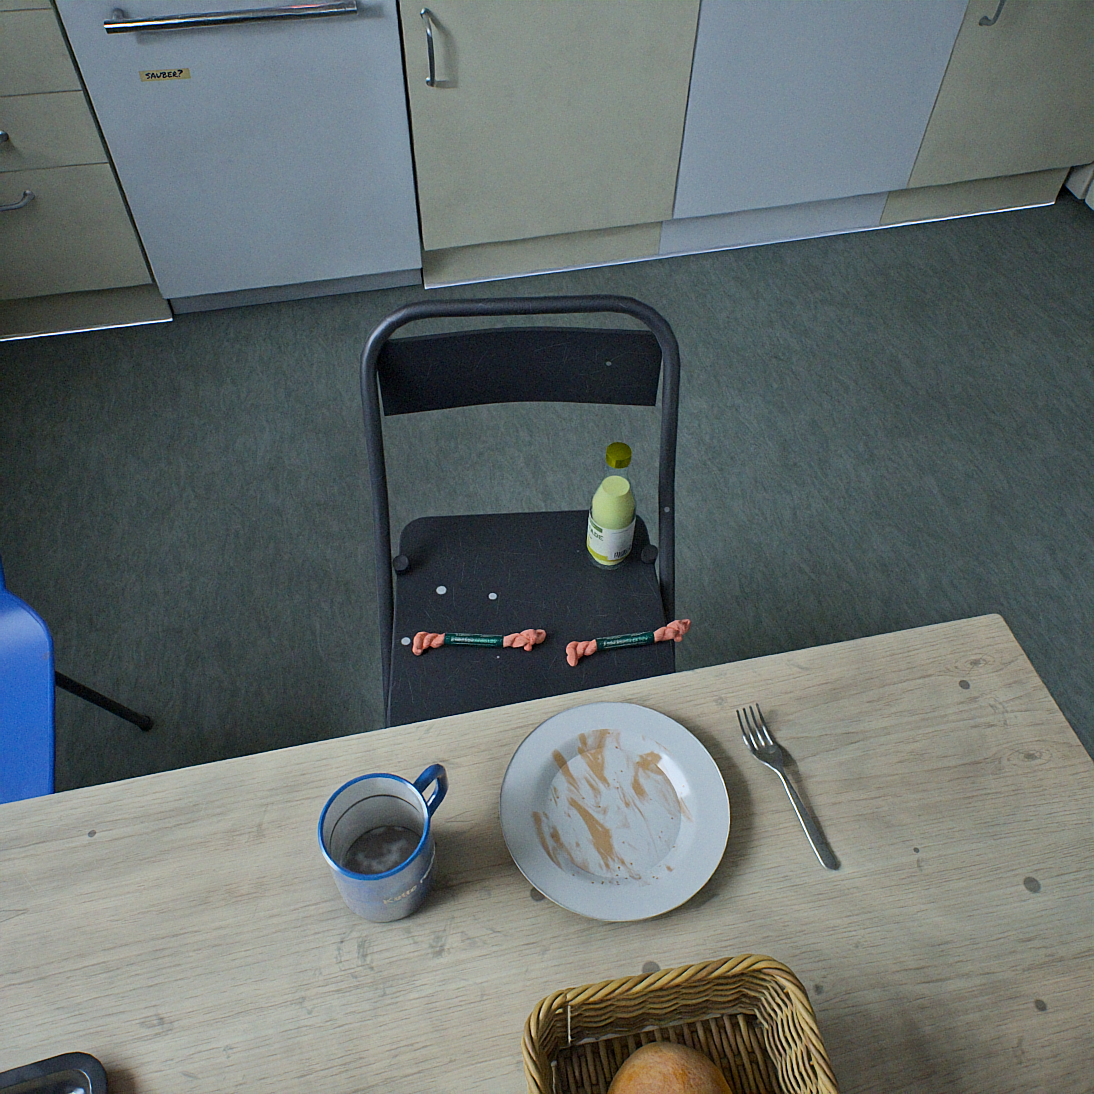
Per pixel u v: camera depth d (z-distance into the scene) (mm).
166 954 771
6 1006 749
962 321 2416
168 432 2162
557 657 1284
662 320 1227
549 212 2317
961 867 819
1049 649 1840
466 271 2469
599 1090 711
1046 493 2076
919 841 832
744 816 843
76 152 1984
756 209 2519
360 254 2290
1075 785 865
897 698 915
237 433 2163
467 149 2153
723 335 2380
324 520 2014
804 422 2200
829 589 1919
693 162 2300
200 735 1715
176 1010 747
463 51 1994
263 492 2059
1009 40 2246
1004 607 1897
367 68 1976
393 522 2012
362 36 1929
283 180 2115
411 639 1299
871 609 1891
